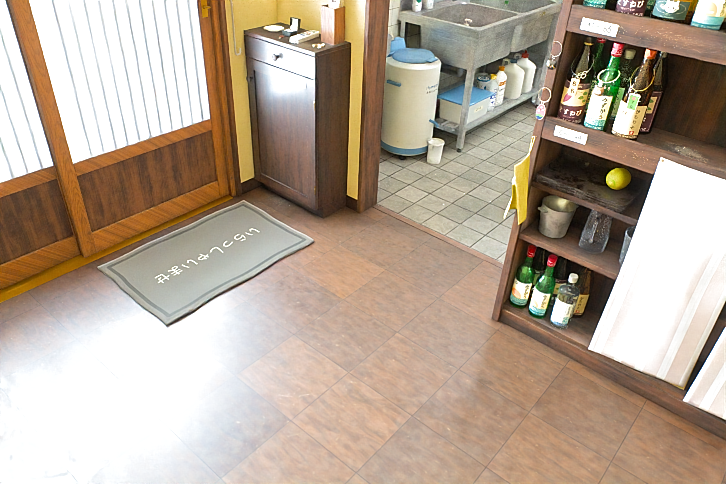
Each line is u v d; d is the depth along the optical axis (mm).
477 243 2968
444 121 3887
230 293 2556
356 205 3154
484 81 4263
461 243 2965
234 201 3209
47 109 2307
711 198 1705
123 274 2618
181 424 1974
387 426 2004
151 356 2227
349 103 2873
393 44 3537
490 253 2899
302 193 3040
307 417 2021
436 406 2085
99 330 2331
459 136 3793
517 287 2365
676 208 1785
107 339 2292
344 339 2348
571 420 2059
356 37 2674
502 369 2248
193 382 2129
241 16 2794
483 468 1883
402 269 2756
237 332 2355
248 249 2827
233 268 2693
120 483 1785
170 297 2505
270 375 2173
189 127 2866
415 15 3629
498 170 3663
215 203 3177
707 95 1825
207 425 1976
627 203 1939
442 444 1953
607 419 2069
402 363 2252
